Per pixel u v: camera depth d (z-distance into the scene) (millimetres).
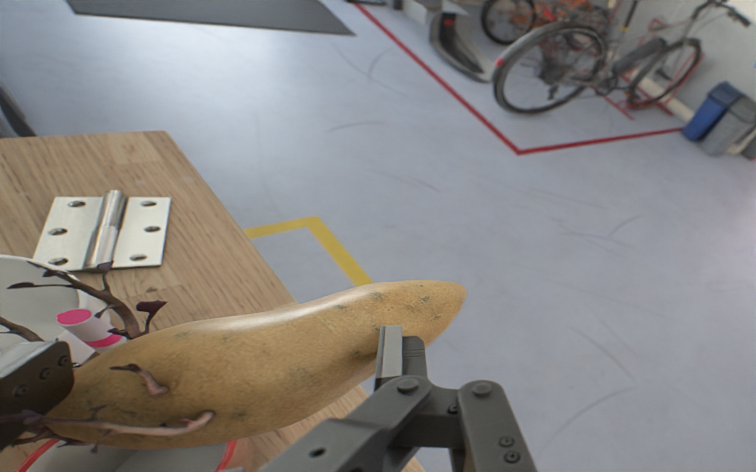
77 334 225
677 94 3410
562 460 1193
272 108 1664
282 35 2016
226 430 122
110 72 1467
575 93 2508
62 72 1389
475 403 108
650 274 1918
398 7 2424
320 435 83
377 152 1736
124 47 1569
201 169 1355
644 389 1473
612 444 1286
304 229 1358
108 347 246
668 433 1392
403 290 164
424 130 1963
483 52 2785
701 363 1669
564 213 1966
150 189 407
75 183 382
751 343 1876
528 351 1388
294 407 130
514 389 1279
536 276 1627
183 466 282
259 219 1318
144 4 1766
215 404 117
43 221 351
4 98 1088
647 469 1277
